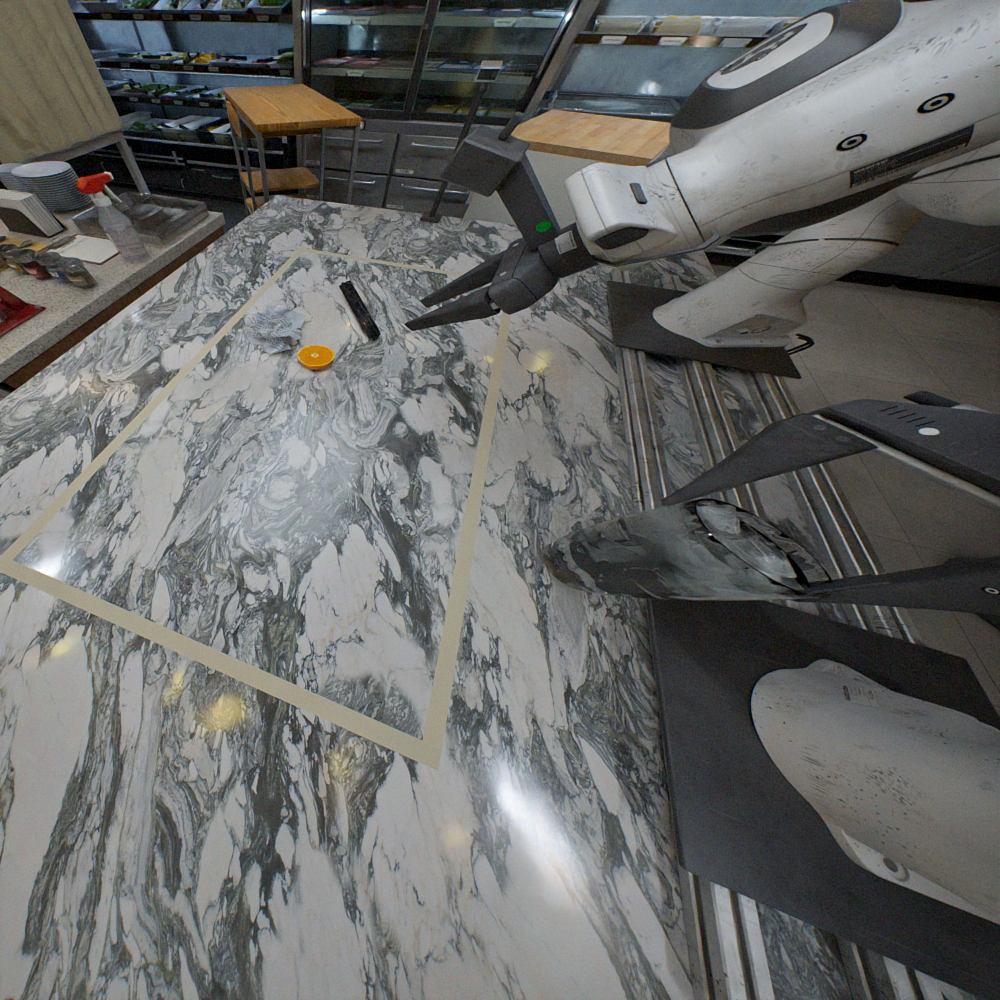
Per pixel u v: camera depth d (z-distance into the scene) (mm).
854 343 1843
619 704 340
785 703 302
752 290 540
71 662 364
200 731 330
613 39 1752
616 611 390
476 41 2053
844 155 173
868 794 249
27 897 271
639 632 377
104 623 386
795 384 1662
